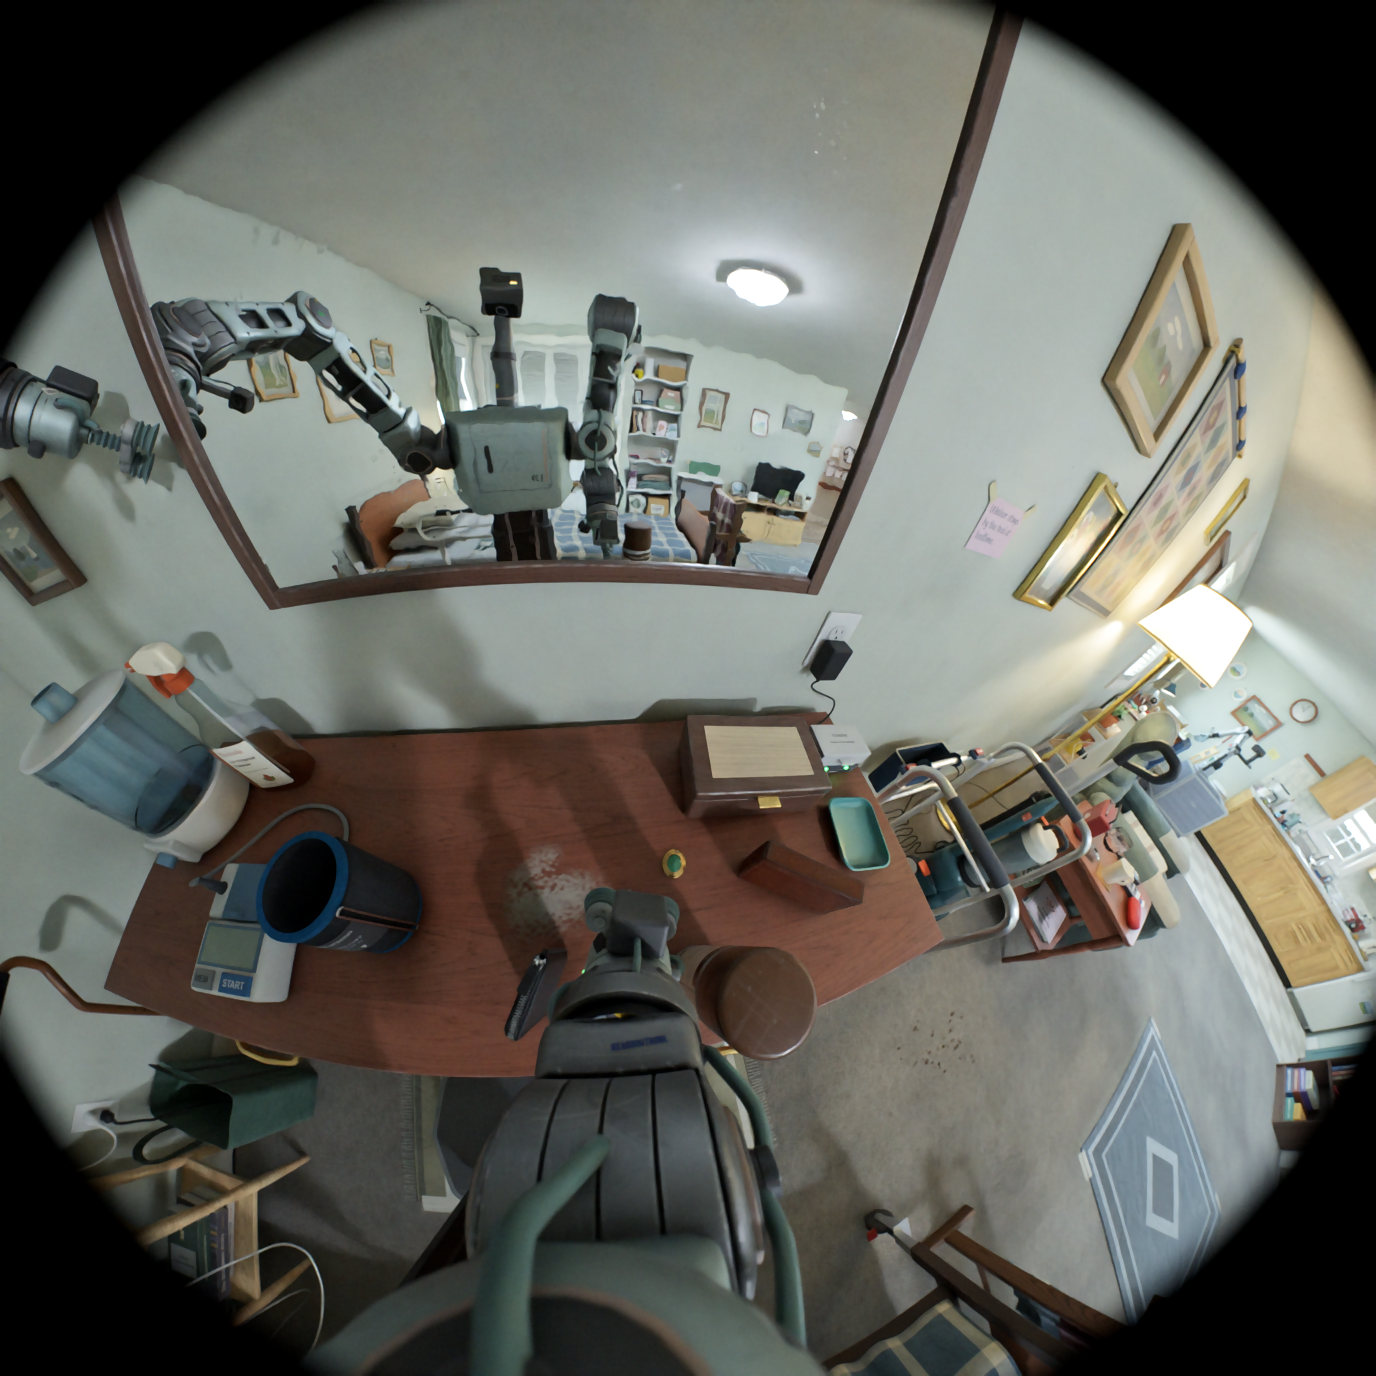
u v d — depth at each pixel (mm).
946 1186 363
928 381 206
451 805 378
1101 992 729
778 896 366
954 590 443
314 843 202
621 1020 93
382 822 338
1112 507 308
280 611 247
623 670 458
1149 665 1252
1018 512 328
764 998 136
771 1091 654
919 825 1403
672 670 477
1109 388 164
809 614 439
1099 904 606
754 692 558
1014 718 1084
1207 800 1087
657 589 366
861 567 386
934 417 235
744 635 449
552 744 474
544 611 357
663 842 398
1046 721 1342
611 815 412
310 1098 343
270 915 146
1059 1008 730
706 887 365
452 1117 377
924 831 1380
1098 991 737
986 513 329
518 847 361
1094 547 380
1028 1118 452
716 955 187
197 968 115
